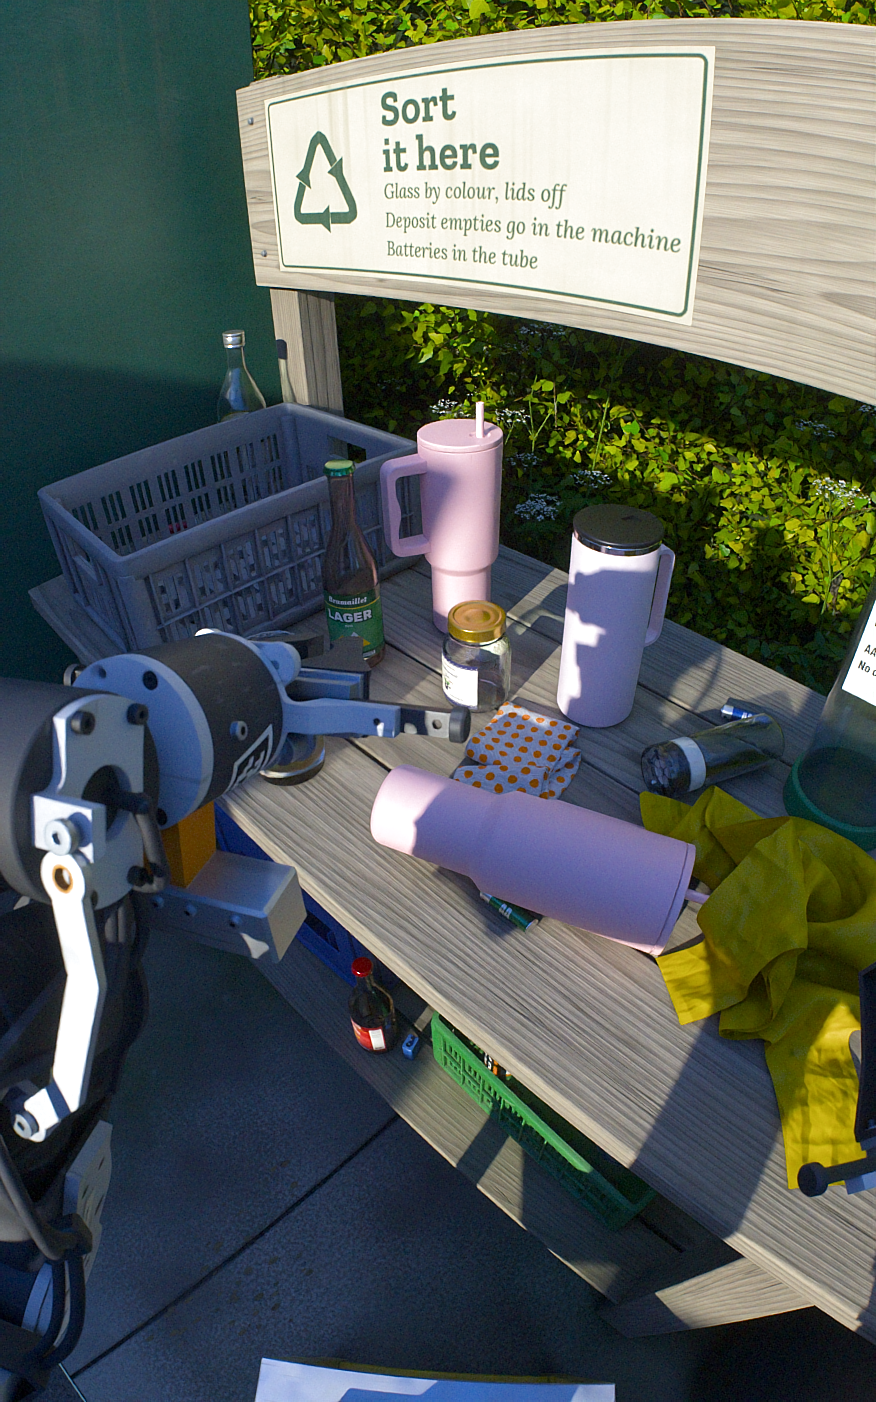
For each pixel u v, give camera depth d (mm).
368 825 627
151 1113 1195
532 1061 463
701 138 455
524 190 591
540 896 501
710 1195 383
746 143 435
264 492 1062
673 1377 833
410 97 606
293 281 886
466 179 625
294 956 1257
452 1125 1022
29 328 845
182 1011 1362
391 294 781
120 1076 224
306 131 721
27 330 845
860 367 475
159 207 880
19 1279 195
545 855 496
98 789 170
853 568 1610
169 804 213
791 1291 413
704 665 786
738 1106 427
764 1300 455
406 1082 1078
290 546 800
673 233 521
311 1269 994
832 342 481
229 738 219
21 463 936
